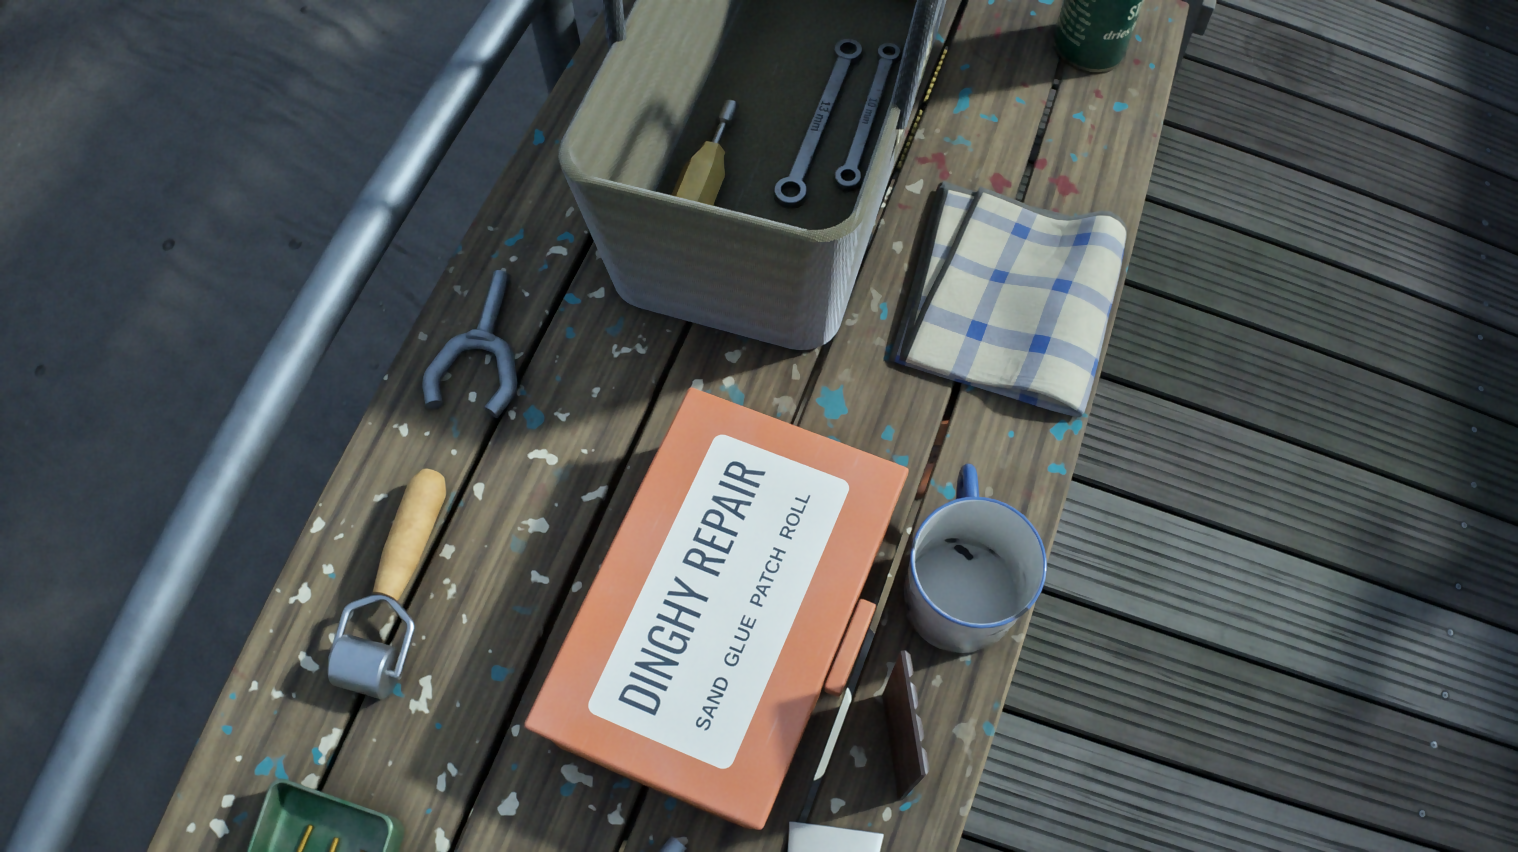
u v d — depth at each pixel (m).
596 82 0.733
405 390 0.832
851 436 0.813
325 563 0.777
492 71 0.918
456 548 0.781
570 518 0.789
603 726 0.662
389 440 0.815
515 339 0.848
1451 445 1.368
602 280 0.868
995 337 0.830
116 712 0.691
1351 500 1.339
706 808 0.646
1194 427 1.383
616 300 0.861
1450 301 1.459
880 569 0.772
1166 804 1.196
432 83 0.897
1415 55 1.652
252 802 0.707
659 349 0.843
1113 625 1.282
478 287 0.868
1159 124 0.929
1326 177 1.547
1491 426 1.379
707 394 0.751
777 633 0.685
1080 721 1.237
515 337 0.849
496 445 0.813
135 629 0.706
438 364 0.826
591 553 0.779
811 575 0.700
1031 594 0.702
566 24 1.024
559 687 0.672
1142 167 0.910
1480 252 1.493
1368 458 1.363
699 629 0.686
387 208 0.847
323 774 0.721
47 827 0.652
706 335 0.847
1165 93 0.944
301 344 0.797
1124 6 0.876
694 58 0.890
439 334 0.851
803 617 0.689
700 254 0.740
